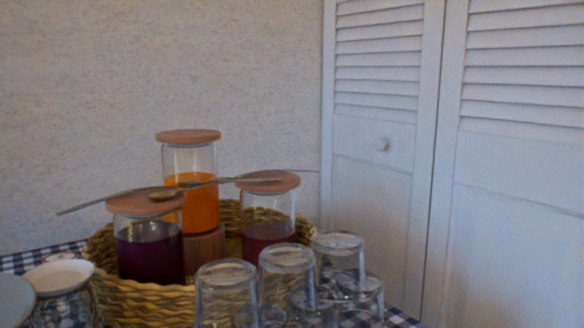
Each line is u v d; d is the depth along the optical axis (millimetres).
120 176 840
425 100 827
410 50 843
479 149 746
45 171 761
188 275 652
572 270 648
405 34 849
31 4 701
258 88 984
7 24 687
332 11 1013
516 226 712
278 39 989
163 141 612
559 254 659
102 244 632
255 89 980
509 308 740
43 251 756
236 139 976
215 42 902
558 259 661
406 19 841
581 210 622
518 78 677
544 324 692
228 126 958
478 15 723
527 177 683
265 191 589
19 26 697
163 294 469
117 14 781
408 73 859
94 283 520
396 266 959
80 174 797
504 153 709
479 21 720
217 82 922
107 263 646
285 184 599
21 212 751
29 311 347
